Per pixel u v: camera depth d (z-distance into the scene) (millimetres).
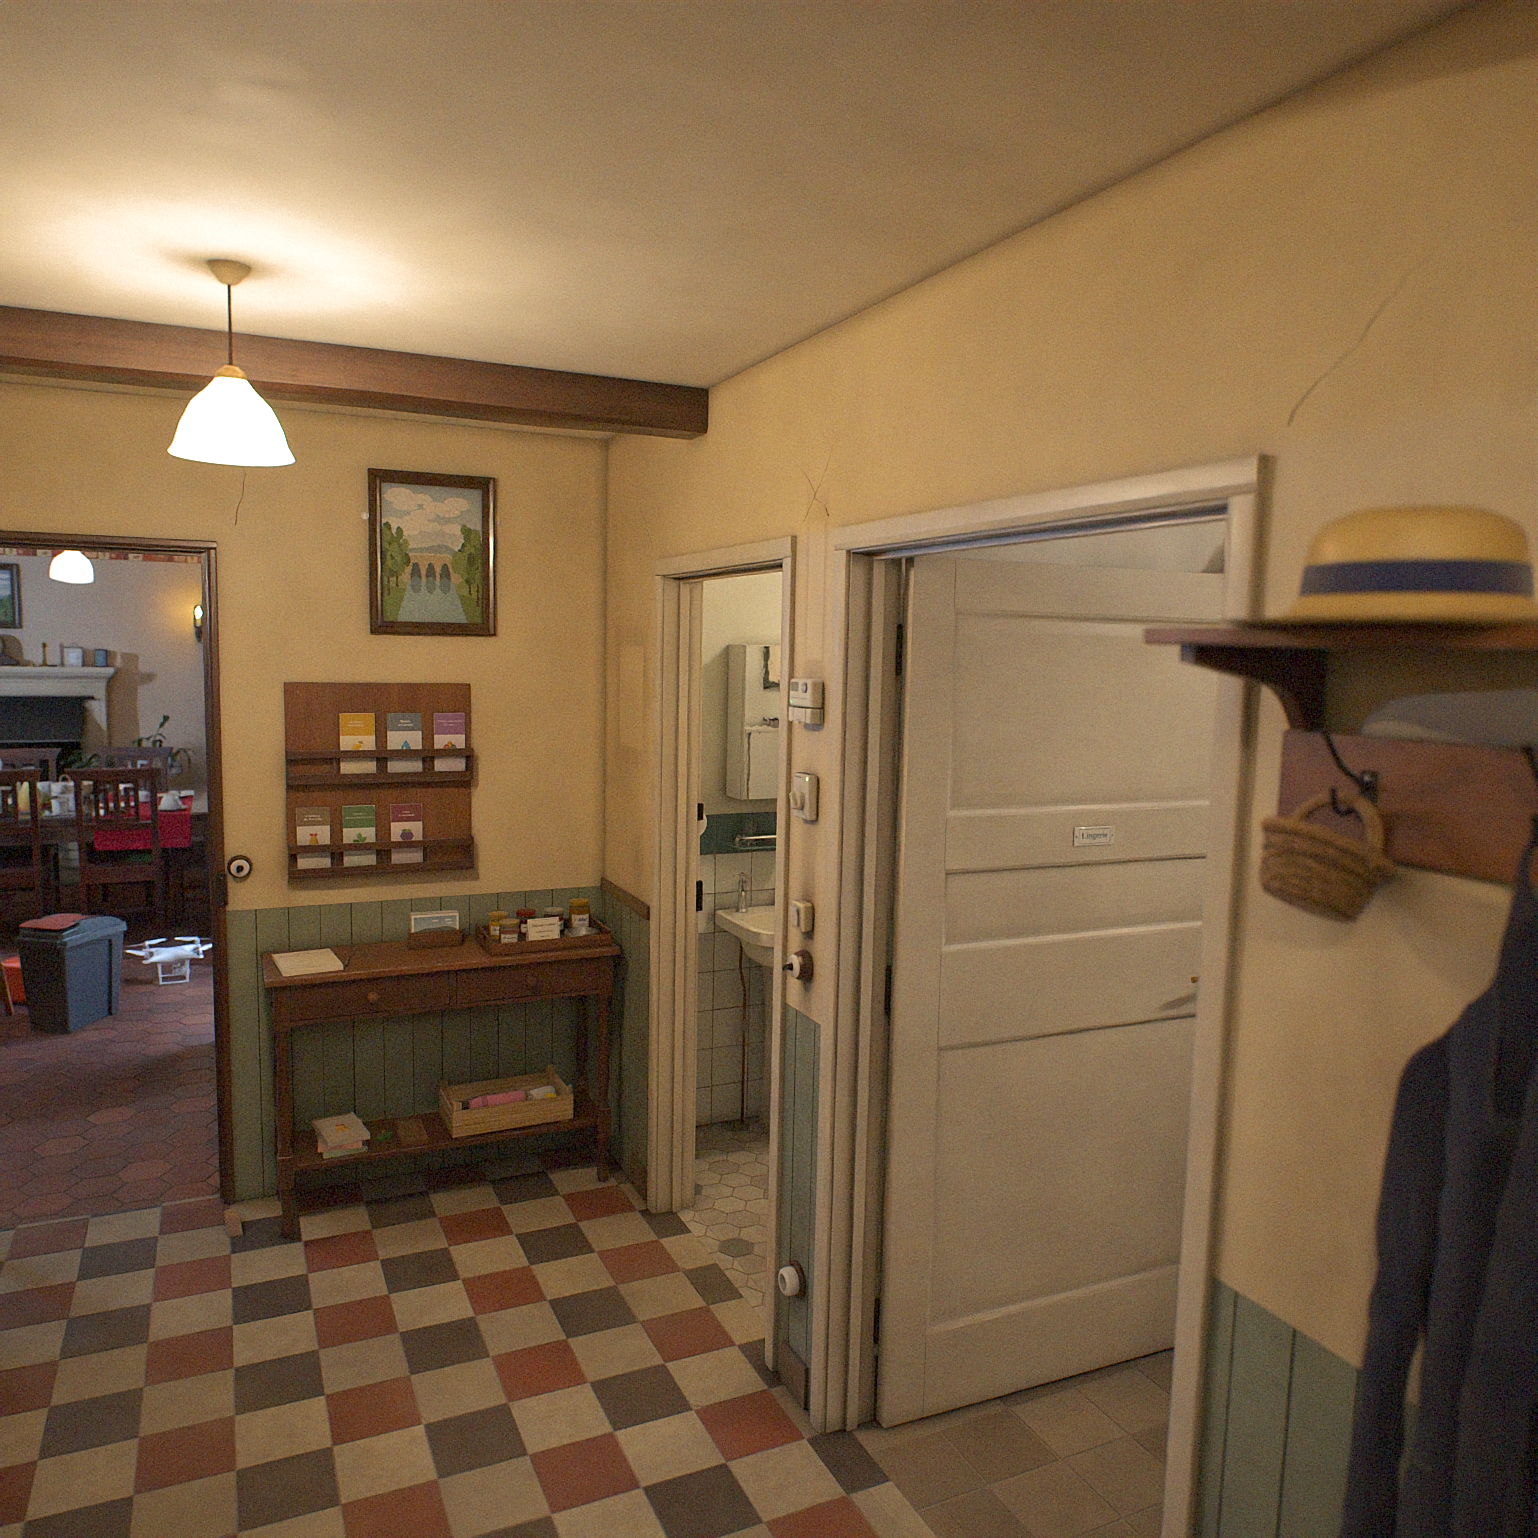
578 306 2429
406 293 2359
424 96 1501
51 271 2249
